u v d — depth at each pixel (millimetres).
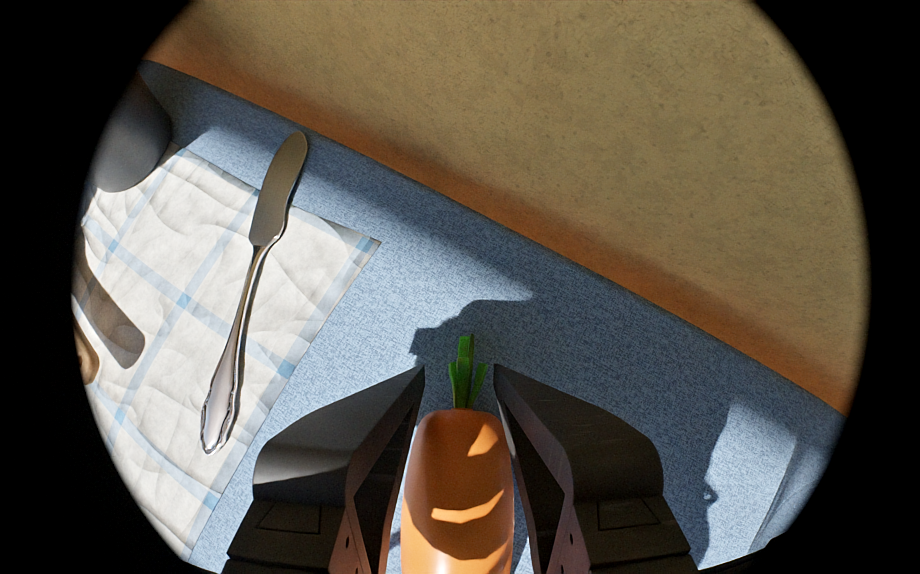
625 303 170
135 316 160
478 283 171
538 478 100
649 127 119
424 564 102
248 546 53
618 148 135
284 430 73
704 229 147
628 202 159
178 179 184
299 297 166
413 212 181
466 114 163
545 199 191
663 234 165
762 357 211
